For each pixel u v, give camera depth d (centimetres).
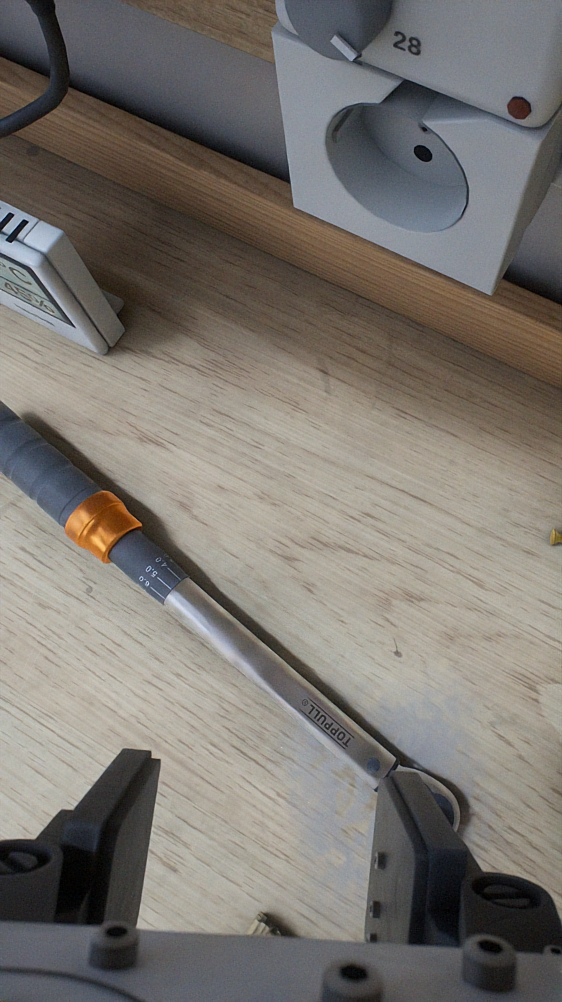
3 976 5.1
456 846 10.0
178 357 38.9
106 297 39.6
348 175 18.8
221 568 34.8
